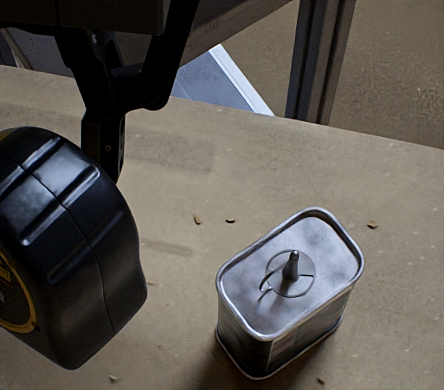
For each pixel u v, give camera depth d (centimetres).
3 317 40.9
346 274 56.2
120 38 89.3
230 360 65.3
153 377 65.0
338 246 56.7
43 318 38.2
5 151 38.3
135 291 41.5
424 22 170.0
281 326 55.3
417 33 169.4
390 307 66.4
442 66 167.5
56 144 38.8
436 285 66.9
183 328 66.0
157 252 67.5
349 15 106.8
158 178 69.1
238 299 55.8
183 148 69.8
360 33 169.3
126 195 68.8
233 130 70.2
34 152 38.3
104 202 38.5
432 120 164.5
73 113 70.6
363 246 67.7
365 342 65.7
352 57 167.9
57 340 39.1
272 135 70.1
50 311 37.8
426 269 67.2
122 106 39.6
